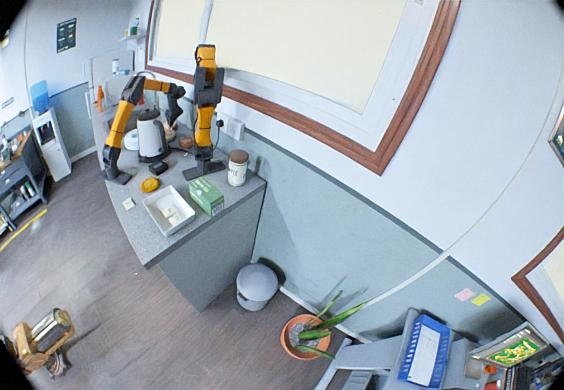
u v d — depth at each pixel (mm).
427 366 413
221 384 663
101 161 608
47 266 523
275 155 748
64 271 635
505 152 267
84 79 1055
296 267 1045
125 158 680
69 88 906
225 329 976
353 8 349
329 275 908
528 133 192
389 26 331
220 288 1105
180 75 854
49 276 490
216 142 941
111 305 735
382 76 416
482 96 259
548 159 154
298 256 979
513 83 174
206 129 609
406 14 278
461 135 343
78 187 1238
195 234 571
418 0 231
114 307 738
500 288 356
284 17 466
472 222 400
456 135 353
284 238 973
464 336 525
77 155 1459
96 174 1482
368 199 601
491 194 333
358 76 461
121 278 923
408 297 669
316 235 824
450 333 542
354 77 469
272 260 1167
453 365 362
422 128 406
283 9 449
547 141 143
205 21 616
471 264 435
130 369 474
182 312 960
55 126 856
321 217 759
